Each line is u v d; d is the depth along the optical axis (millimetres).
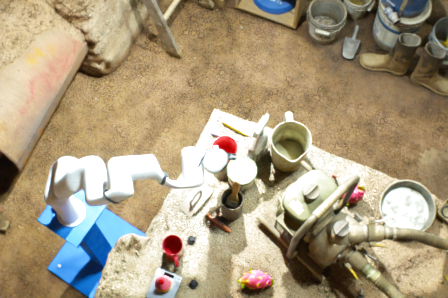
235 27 4138
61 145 3845
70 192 2386
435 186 3733
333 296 2563
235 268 2611
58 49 3477
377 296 2560
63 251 3591
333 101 3940
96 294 2537
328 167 2767
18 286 3529
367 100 3940
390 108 3920
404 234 2393
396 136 3852
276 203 2538
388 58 3900
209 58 4055
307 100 3942
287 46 4083
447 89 3913
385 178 2746
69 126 3890
